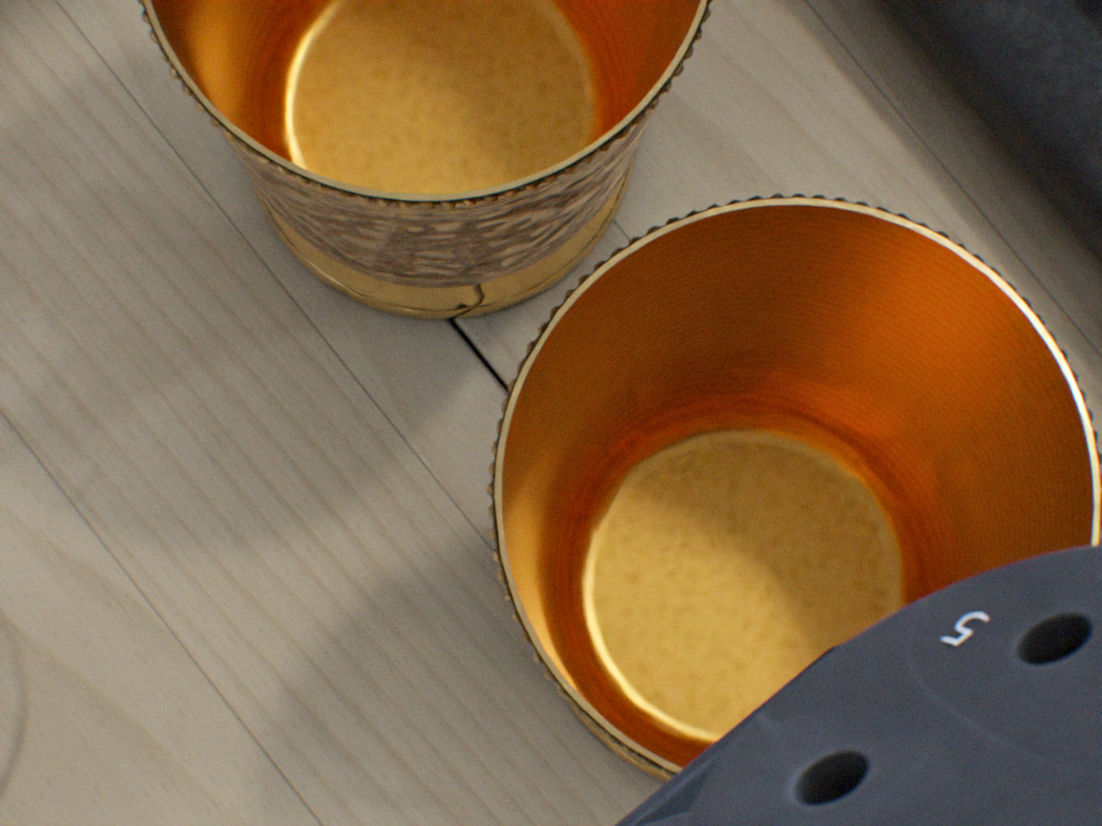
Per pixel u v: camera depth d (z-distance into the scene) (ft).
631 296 1.596
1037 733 0.888
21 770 1.872
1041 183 1.883
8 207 1.928
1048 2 1.838
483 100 1.907
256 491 1.902
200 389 1.911
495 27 1.914
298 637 1.888
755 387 1.845
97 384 1.911
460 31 1.913
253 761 1.875
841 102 1.948
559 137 1.904
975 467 1.718
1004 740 0.892
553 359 1.562
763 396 1.855
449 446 1.908
